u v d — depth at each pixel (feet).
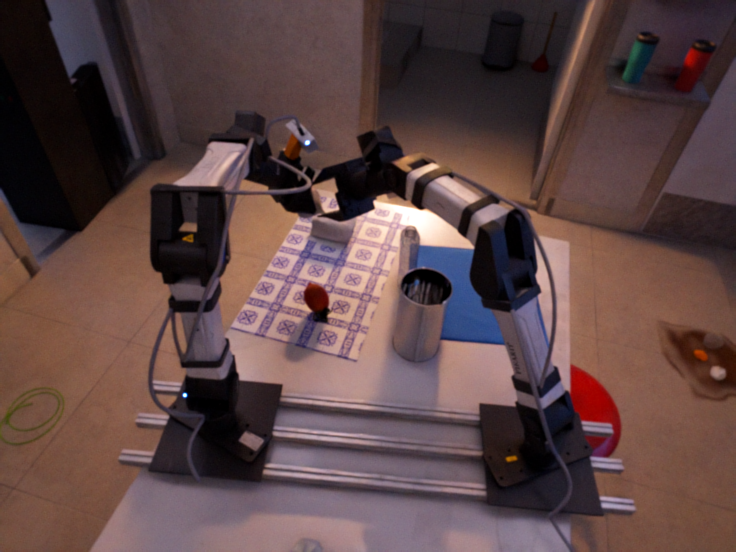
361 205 3.497
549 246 4.559
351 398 3.354
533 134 10.881
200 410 2.863
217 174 2.447
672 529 5.174
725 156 7.362
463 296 4.062
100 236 7.910
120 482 5.243
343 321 3.813
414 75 12.737
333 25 7.656
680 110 7.119
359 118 8.564
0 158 7.162
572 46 8.328
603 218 8.564
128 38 7.977
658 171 7.765
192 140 9.886
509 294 2.525
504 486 2.863
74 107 7.376
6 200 8.429
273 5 7.702
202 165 2.497
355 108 8.484
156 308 6.928
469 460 3.088
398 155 3.069
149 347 6.463
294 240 4.441
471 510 2.877
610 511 2.885
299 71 8.313
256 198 8.798
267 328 3.731
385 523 2.804
